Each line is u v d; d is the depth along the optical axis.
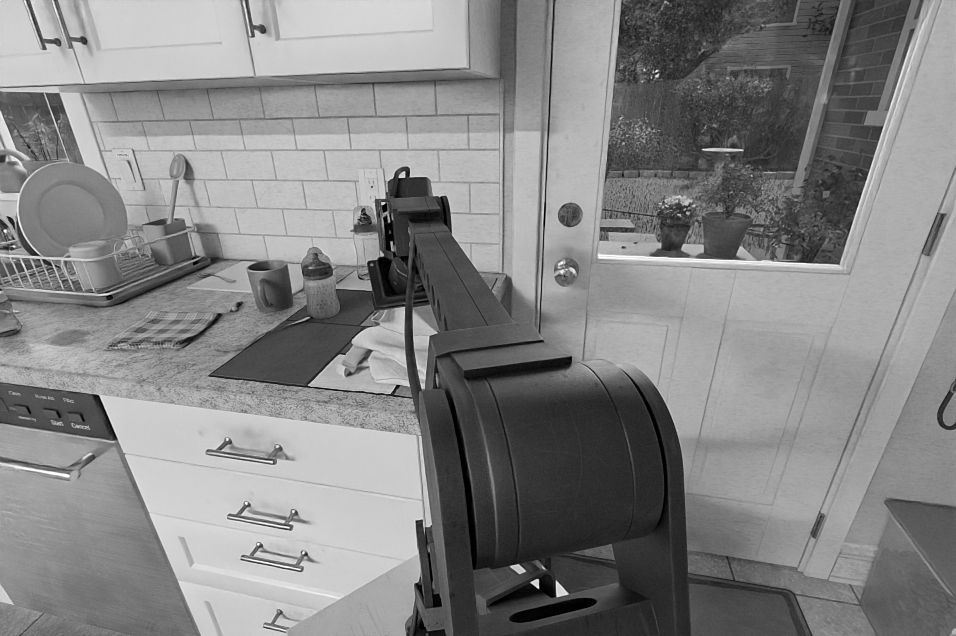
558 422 0.151
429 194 0.591
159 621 1.109
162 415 0.803
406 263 0.576
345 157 1.185
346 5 0.760
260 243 1.344
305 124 1.172
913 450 1.191
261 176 1.256
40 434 0.898
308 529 0.846
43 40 0.857
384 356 0.785
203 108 1.212
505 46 1.013
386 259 0.671
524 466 0.143
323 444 0.748
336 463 0.759
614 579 1.406
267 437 0.769
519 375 0.169
